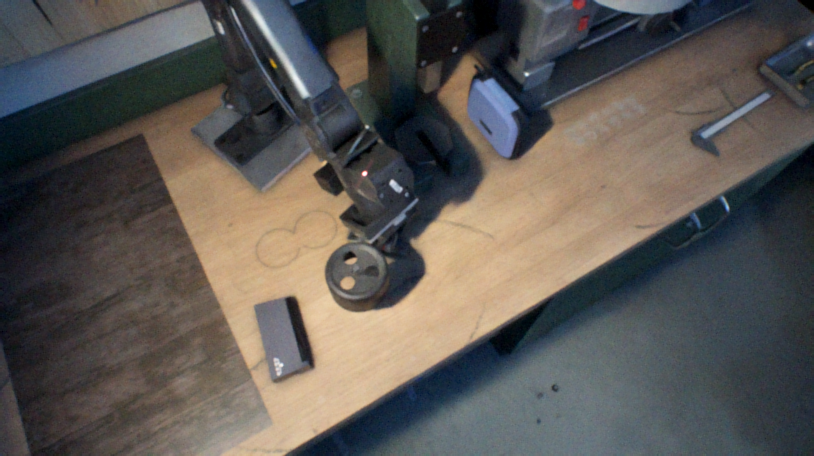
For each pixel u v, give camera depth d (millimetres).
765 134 1025
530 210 943
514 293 874
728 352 1646
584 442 1524
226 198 944
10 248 894
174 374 807
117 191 945
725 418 1560
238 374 809
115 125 1003
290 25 633
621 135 1019
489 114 937
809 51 1117
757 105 1052
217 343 829
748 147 1011
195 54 971
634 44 1118
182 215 927
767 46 1127
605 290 1500
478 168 980
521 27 928
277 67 655
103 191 945
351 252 769
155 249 897
